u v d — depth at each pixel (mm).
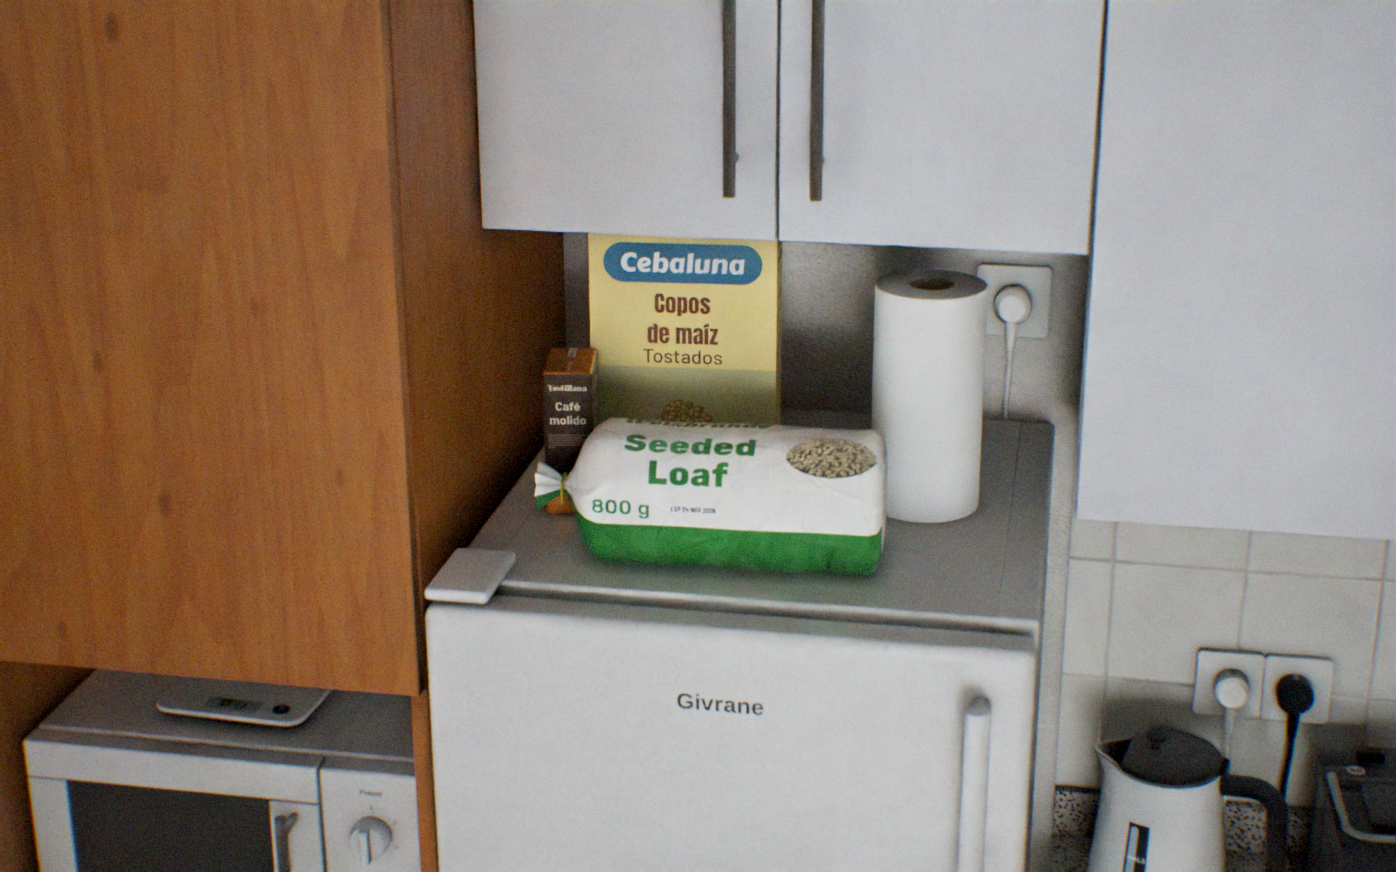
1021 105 1911
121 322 1884
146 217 1844
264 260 1836
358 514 1905
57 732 2171
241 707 2179
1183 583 2381
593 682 1849
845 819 1847
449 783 1914
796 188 1978
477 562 1916
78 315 1890
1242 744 2435
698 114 1972
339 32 1751
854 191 1968
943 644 1783
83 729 2176
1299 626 2372
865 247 2325
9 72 1822
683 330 2071
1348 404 1947
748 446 1892
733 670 1818
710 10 1936
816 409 2402
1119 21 1869
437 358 1945
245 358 1873
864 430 1920
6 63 1819
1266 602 2370
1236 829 2462
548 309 2342
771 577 1910
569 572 1923
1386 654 2363
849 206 1974
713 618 1835
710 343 2072
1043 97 1905
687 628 1820
